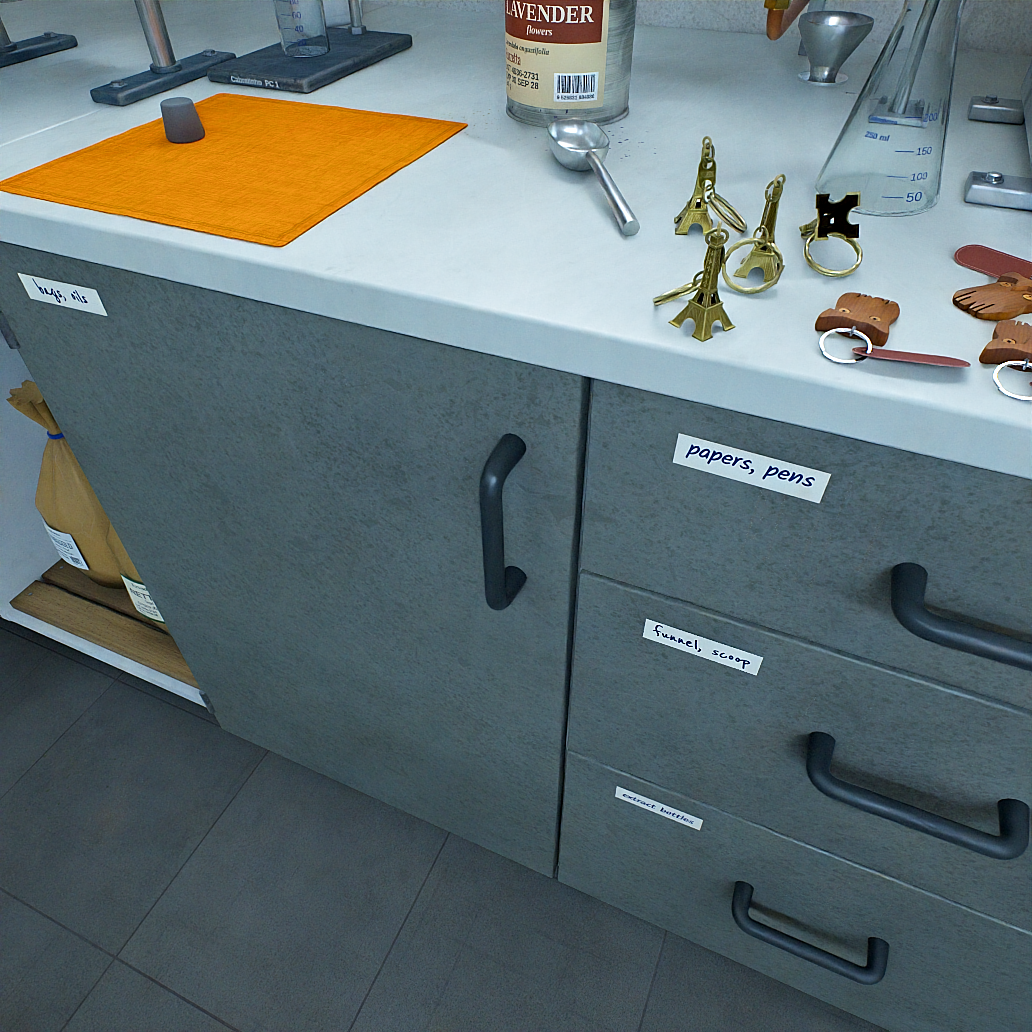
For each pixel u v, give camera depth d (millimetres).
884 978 761
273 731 1034
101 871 1075
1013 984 667
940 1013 760
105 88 712
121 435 692
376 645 750
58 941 1010
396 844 1098
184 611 894
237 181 562
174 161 597
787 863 694
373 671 790
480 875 1065
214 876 1069
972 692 474
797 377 370
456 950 996
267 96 729
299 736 1005
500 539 501
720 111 678
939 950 682
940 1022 773
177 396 615
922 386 361
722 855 735
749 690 556
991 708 470
